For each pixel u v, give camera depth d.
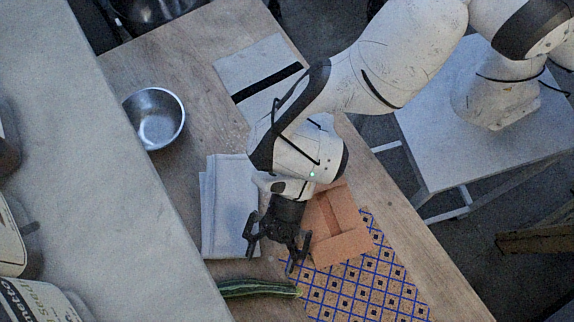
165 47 1.144
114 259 0.374
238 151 1.034
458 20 0.467
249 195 0.938
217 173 0.940
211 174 0.966
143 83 1.104
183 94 1.092
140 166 0.405
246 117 1.065
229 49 1.140
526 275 1.773
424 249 0.947
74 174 0.403
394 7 0.484
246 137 1.047
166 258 0.374
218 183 0.936
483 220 1.858
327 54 2.170
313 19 2.249
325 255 0.933
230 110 1.074
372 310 0.899
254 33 1.158
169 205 0.392
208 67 1.120
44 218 0.388
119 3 1.682
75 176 0.402
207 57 1.132
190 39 1.152
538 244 1.559
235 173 0.947
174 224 0.385
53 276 0.369
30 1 0.477
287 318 0.897
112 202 0.393
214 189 0.952
